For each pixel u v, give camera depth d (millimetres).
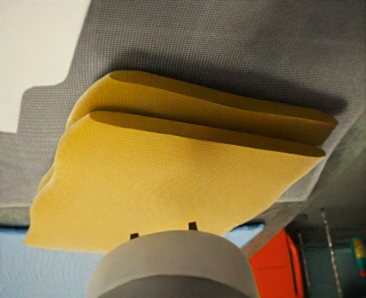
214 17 223
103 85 237
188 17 221
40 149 308
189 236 204
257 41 240
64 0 93
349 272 3184
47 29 100
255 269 2830
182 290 150
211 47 241
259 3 217
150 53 240
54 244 356
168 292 149
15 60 107
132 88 239
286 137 287
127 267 190
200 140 253
